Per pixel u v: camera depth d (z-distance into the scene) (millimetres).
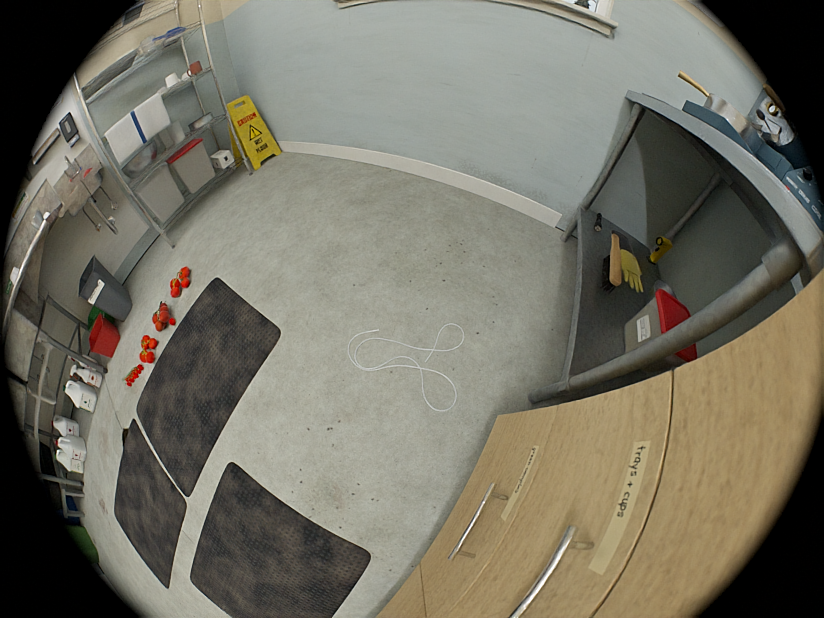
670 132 398
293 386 710
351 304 868
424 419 690
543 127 755
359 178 1270
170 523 312
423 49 636
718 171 285
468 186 1215
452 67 682
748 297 89
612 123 557
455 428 679
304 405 684
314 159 1411
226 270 924
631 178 687
